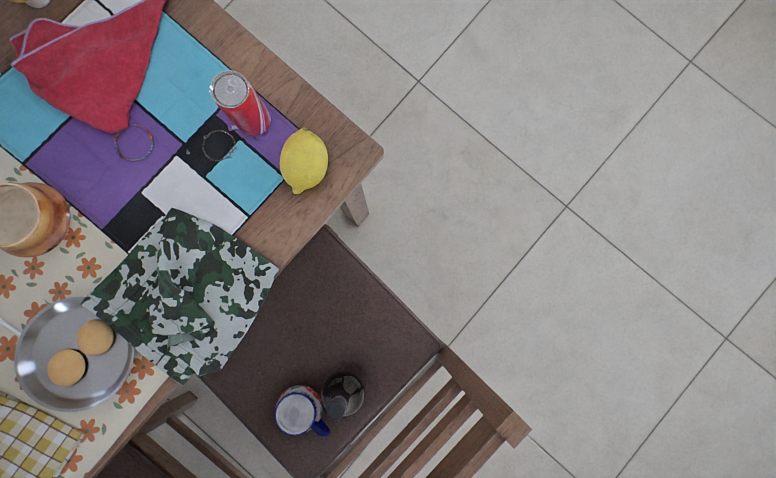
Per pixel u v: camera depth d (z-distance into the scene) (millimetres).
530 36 1753
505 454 1620
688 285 1682
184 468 1258
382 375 1195
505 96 1732
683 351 1662
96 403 868
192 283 889
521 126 1723
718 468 1630
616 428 1634
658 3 1773
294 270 1216
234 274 904
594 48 1754
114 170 924
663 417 1641
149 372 893
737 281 1687
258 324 1204
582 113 1731
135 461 1172
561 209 1698
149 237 903
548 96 1735
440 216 1688
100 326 890
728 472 1629
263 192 927
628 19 1766
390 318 1209
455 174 1703
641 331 1665
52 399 876
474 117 1723
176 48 949
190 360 890
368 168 936
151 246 907
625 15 1767
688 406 1646
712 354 1663
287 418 1161
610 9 1768
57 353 886
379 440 1616
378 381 1194
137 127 933
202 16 957
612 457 1626
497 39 1750
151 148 927
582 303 1670
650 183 1713
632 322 1667
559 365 1649
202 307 897
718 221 1705
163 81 942
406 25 1748
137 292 901
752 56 1761
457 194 1696
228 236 906
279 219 924
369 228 1679
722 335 1669
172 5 957
